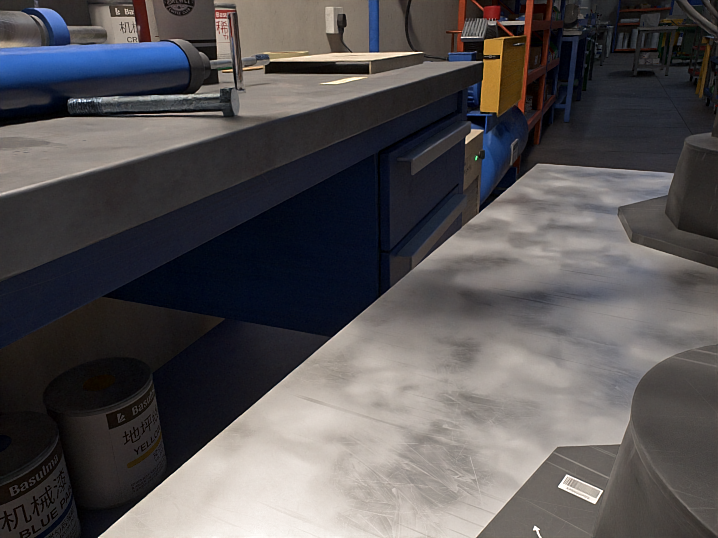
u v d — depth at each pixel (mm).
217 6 1279
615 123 5842
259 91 727
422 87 860
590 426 292
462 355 357
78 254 363
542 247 528
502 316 404
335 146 689
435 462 270
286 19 1876
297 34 1951
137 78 593
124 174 342
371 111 686
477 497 249
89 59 547
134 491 1014
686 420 163
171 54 637
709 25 500
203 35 804
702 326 385
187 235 457
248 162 460
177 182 385
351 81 840
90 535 951
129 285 1100
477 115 2587
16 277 326
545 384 326
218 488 258
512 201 669
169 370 1405
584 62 7259
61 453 899
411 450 278
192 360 1445
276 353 1466
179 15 783
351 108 632
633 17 18836
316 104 586
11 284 324
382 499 249
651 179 746
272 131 487
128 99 518
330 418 302
